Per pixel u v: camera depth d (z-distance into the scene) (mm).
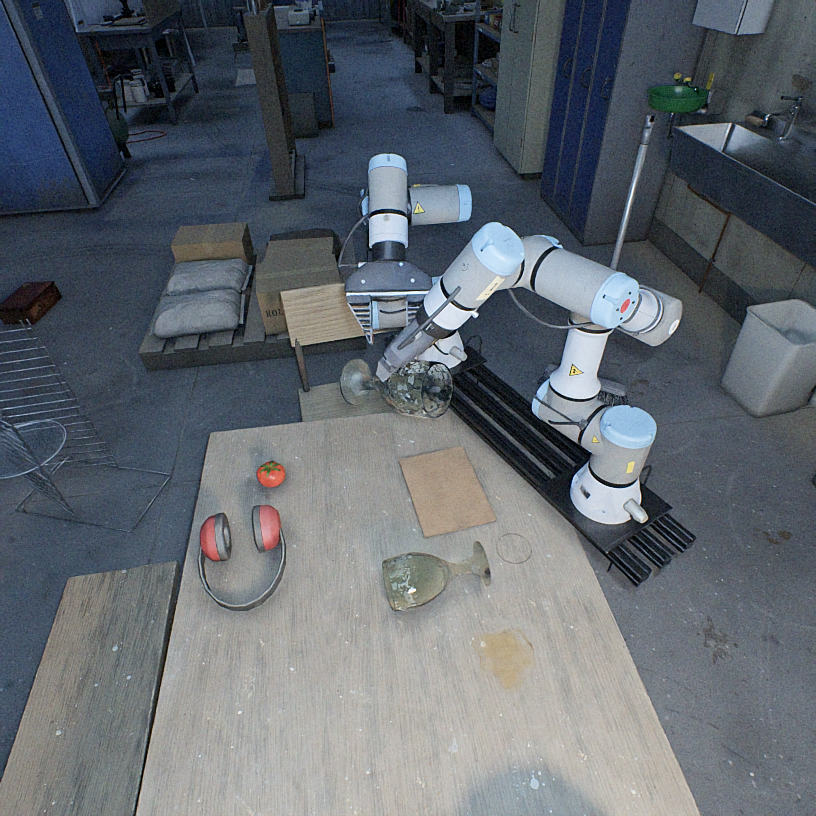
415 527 1054
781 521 1914
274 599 950
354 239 3724
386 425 1270
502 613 919
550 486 1074
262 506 1019
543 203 4096
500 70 4570
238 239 3075
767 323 2298
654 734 777
